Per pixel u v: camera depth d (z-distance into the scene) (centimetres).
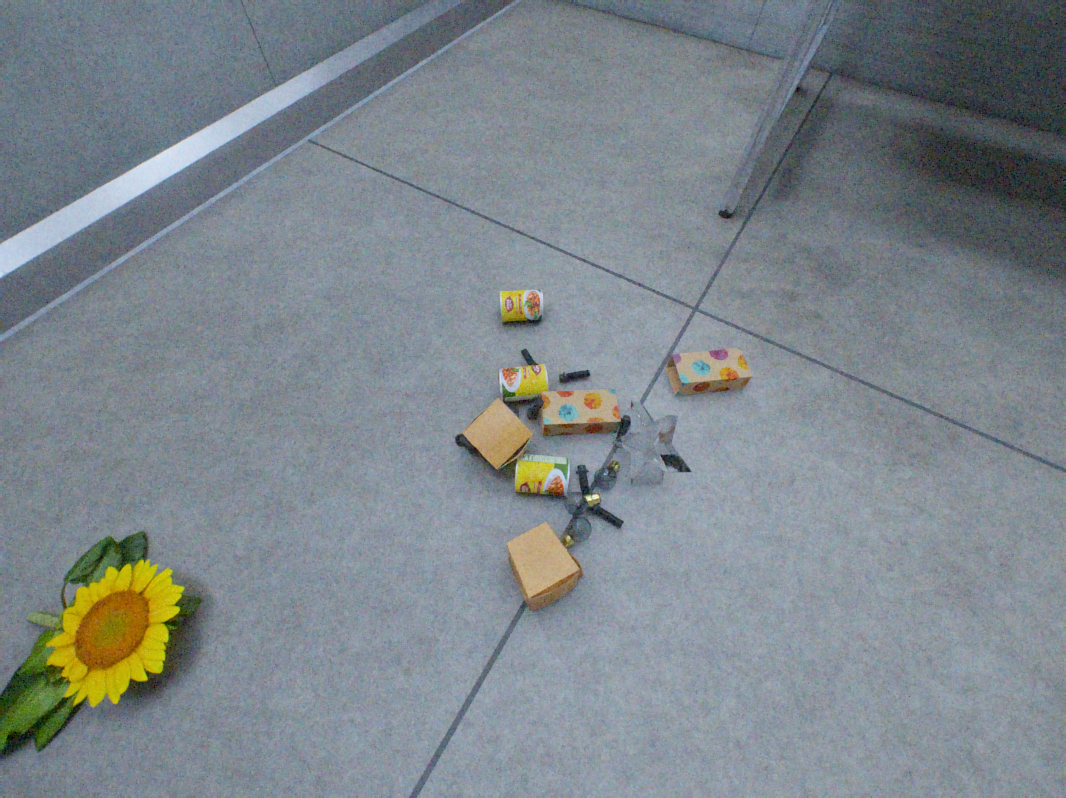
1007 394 107.2
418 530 90.3
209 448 99.0
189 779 70.8
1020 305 121.3
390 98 171.6
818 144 158.3
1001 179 148.9
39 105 104.3
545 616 82.7
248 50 134.9
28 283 113.1
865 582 86.0
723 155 154.6
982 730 74.6
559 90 175.3
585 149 155.9
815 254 130.6
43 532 89.7
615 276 125.7
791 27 180.0
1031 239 134.4
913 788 70.8
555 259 128.9
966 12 153.8
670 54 190.5
